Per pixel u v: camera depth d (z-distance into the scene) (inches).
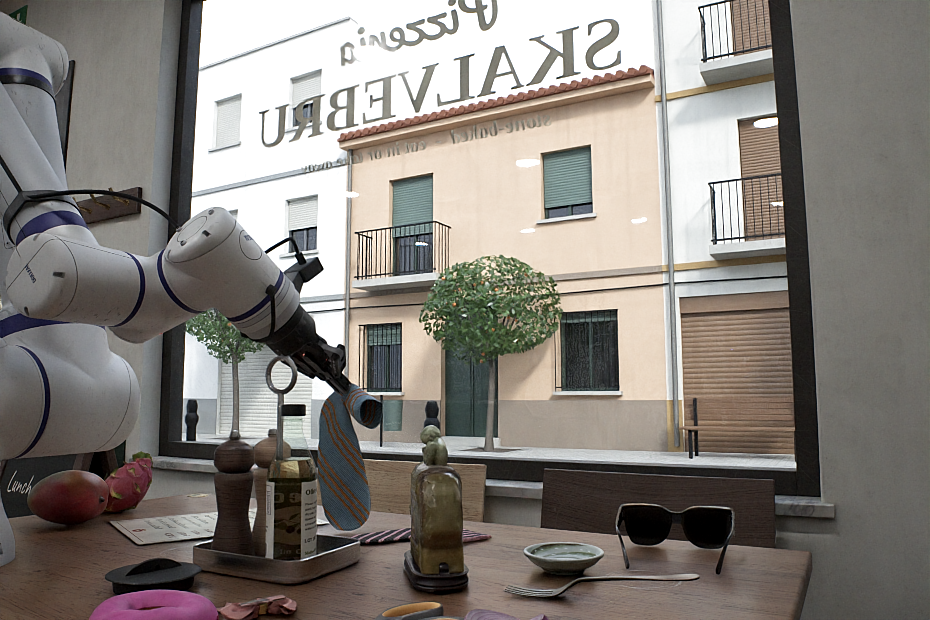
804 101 53.89
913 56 50.34
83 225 33.88
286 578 30.09
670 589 29.37
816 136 53.24
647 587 29.75
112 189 96.79
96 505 42.91
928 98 49.63
